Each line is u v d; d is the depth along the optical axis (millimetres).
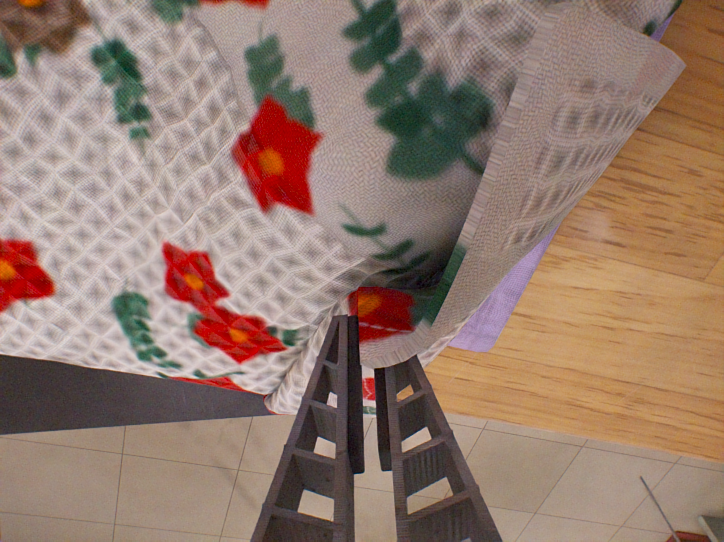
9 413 931
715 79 145
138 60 130
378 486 1585
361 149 99
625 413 211
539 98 75
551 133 81
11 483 1485
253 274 135
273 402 178
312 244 120
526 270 172
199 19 121
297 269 129
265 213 120
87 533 1616
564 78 77
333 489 84
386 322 100
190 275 147
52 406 928
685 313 186
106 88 134
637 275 177
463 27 94
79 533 1614
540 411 207
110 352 172
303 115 107
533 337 188
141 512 1582
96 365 178
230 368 170
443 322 88
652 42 89
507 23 90
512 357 192
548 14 71
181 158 132
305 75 107
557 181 91
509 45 91
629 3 85
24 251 153
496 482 1606
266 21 113
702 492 1685
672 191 162
